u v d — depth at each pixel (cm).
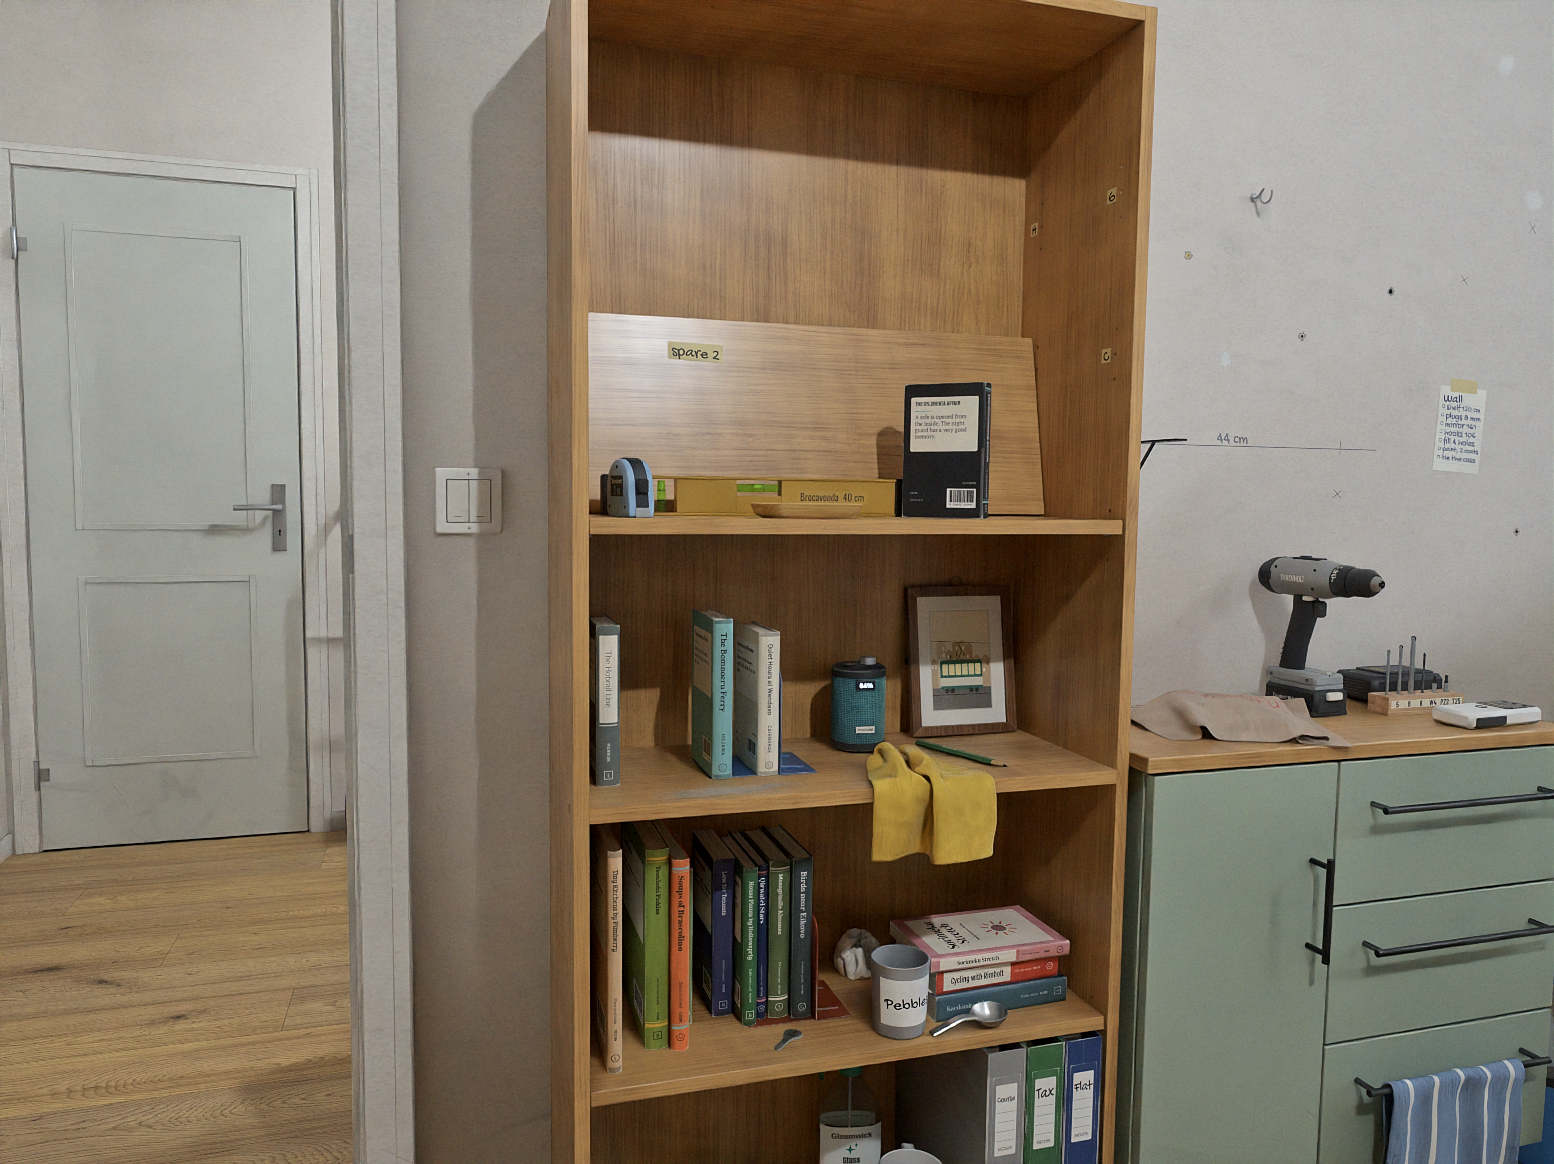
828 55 145.4
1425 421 189.1
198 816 340.1
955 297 159.4
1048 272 155.4
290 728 345.9
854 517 137.5
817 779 134.8
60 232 316.9
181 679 335.6
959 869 167.2
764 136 149.2
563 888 131.8
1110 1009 143.7
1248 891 146.2
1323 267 180.2
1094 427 144.9
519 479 145.2
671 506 141.0
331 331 341.2
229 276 330.6
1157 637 176.6
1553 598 201.1
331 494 345.0
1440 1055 158.7
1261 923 147.2
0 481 317.2
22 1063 208.9
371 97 135.2
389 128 135.8
